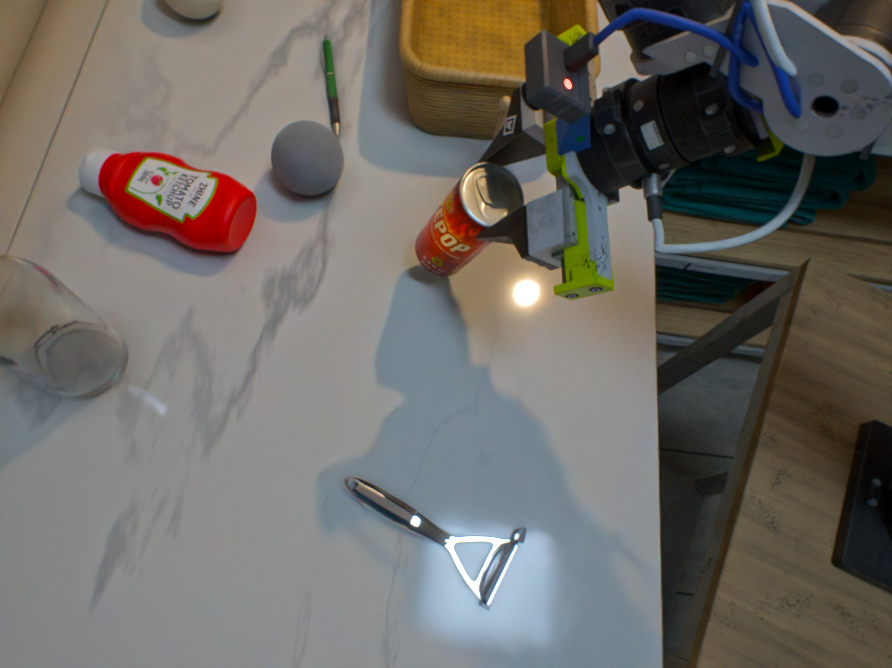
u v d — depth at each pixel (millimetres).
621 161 366
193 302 569
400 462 539
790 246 1129
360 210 621
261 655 477
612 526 539
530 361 584
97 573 485
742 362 1620
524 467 549
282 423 540
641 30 316
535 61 319
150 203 550
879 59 259
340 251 603
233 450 528
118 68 649
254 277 584
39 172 601
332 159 574
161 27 673
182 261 582
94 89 637
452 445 549
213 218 544
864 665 506
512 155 457
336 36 694
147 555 493
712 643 499
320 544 509
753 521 537
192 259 584
